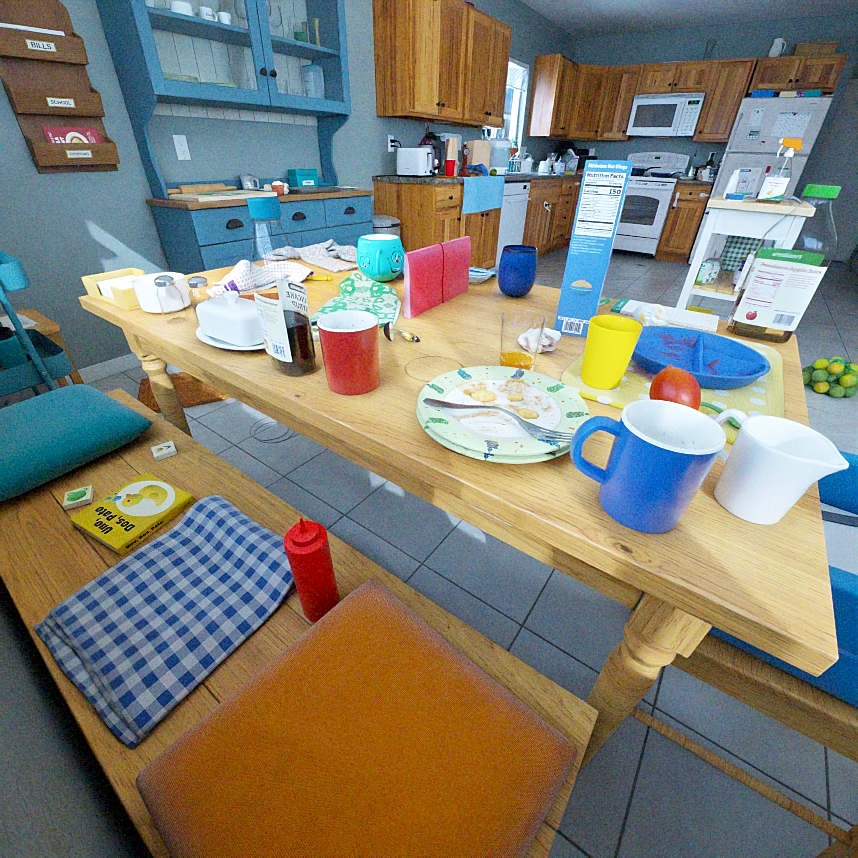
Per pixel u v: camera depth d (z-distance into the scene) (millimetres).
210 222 1987
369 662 457
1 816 264
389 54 2789
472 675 456
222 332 675
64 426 841
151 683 498
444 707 420
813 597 308
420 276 815
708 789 779
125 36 1648
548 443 425
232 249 2123
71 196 1842
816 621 291
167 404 1095
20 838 266
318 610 570
